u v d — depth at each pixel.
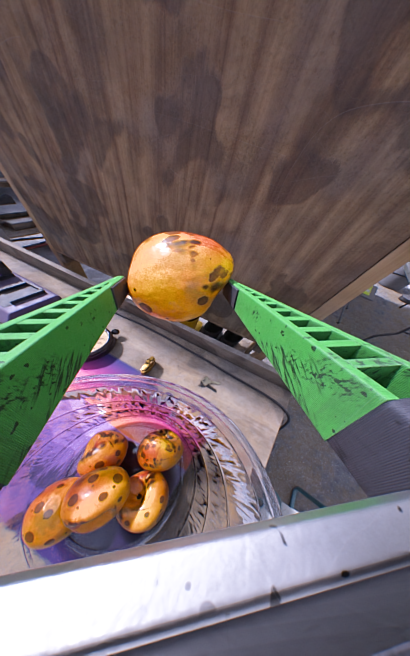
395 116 0.227
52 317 0.061
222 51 0.249
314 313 0.500
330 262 0.386
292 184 0.320
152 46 0.275
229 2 0.221
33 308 0.472
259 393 0.472
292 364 0.058
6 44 0.359
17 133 0.505
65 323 0.054
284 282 0.471
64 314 0.058
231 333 1.115
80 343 0.062
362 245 0.339
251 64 0.247
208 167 0.358
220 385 0.470
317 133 0.265
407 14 0.183
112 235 0.644
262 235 0.408
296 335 0.056
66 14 0.291
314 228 0.353
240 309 0.103
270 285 0.498
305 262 0.409
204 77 0.274
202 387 0.458
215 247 0.107
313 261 0.400
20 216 1.949
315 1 0.198
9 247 0.646
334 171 0.285
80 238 0.750
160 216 0.494
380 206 0.291
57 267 0.590
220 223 0.432
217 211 0.414
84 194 0.560
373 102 0.227
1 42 0.360
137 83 0.314
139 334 0.538
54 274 0.642
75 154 0.471
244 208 0.384
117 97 0.341
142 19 0.260
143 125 0.355
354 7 0.191
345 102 0.236
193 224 0.466
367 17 0.192
